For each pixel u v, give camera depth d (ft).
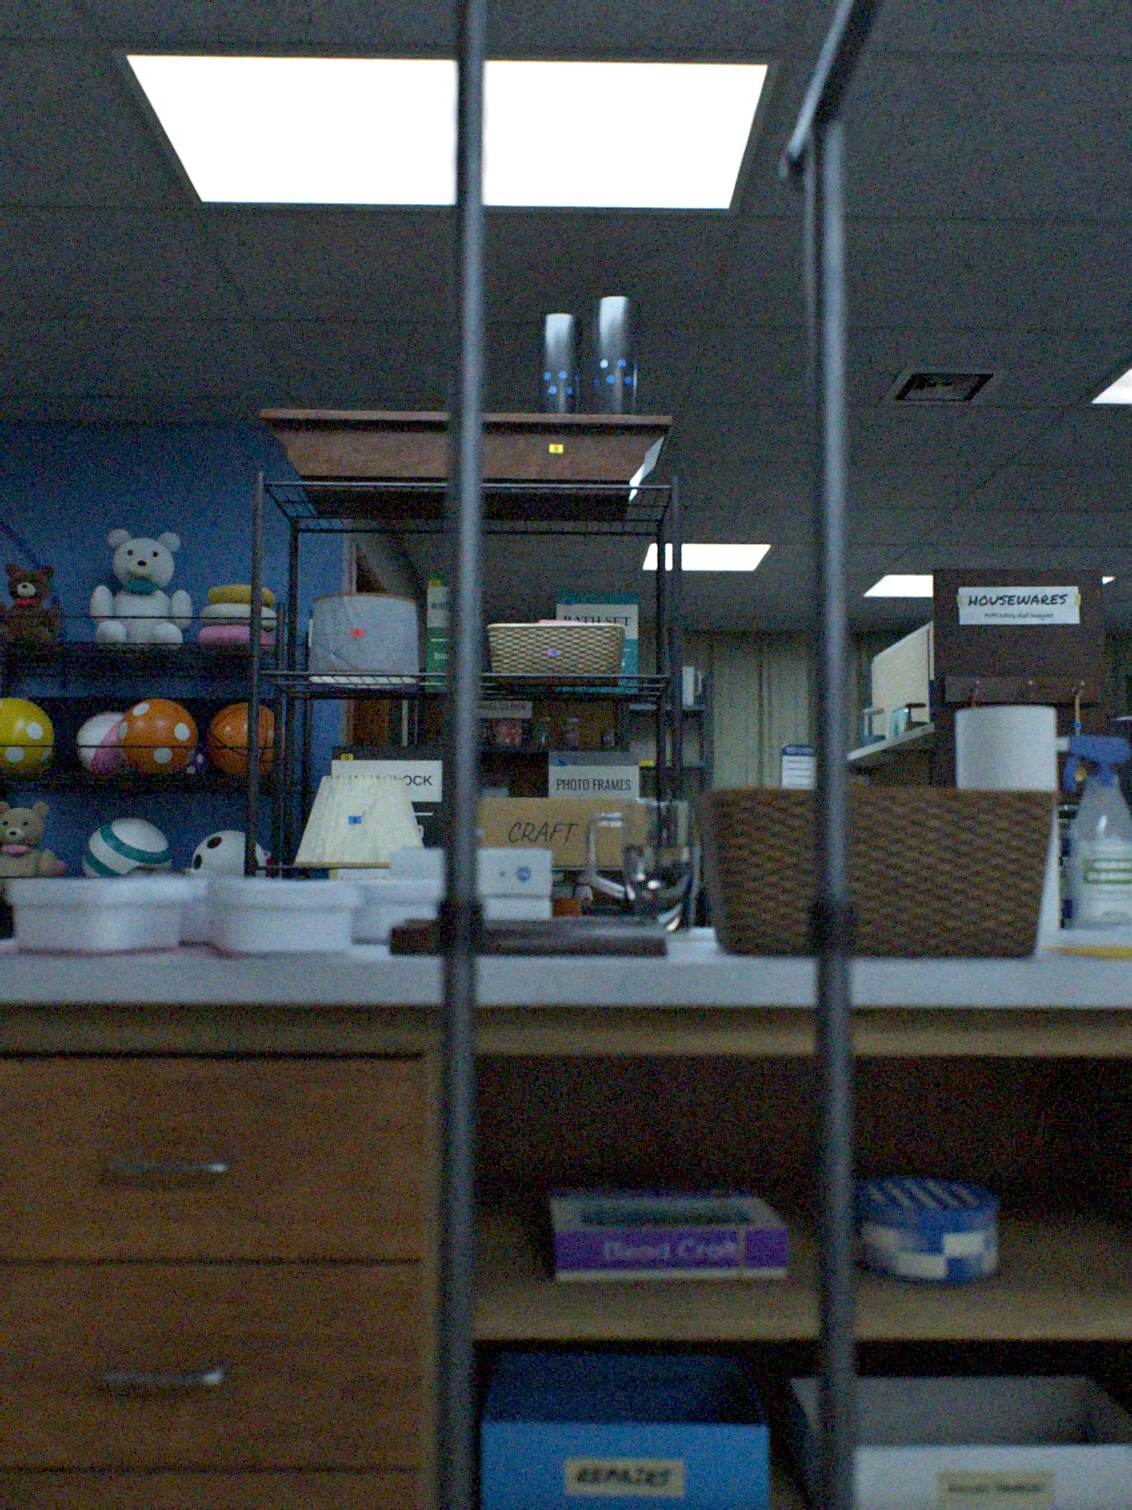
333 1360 4.001
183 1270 4.015
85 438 14.512
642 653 27.275
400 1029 4.181
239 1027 4.174
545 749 18.939
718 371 12.929
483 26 3.226
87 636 14.342
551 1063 6.010
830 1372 2.982
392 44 7.789
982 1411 5.089
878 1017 4.207
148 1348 3.996
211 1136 4.047
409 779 10.694
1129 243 10.217
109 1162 3.946
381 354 12.542
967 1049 4.203
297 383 13.318
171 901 4.374
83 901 4.149
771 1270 4.557
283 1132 4.052
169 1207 4.029
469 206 3.175
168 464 14.503
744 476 16.430
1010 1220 5.314
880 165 9.100
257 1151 4.046
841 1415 2.969
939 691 15.438
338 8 7.461
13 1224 4.018
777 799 4.297
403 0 7.388
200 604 14.388
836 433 3.145
